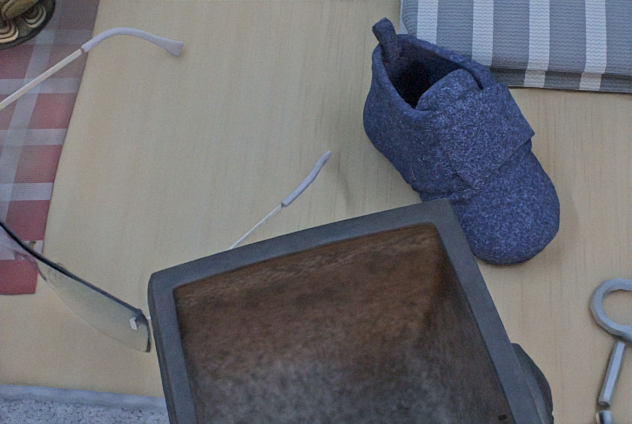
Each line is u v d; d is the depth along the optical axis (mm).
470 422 476
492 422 457
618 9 612
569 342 545
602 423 517
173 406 399
